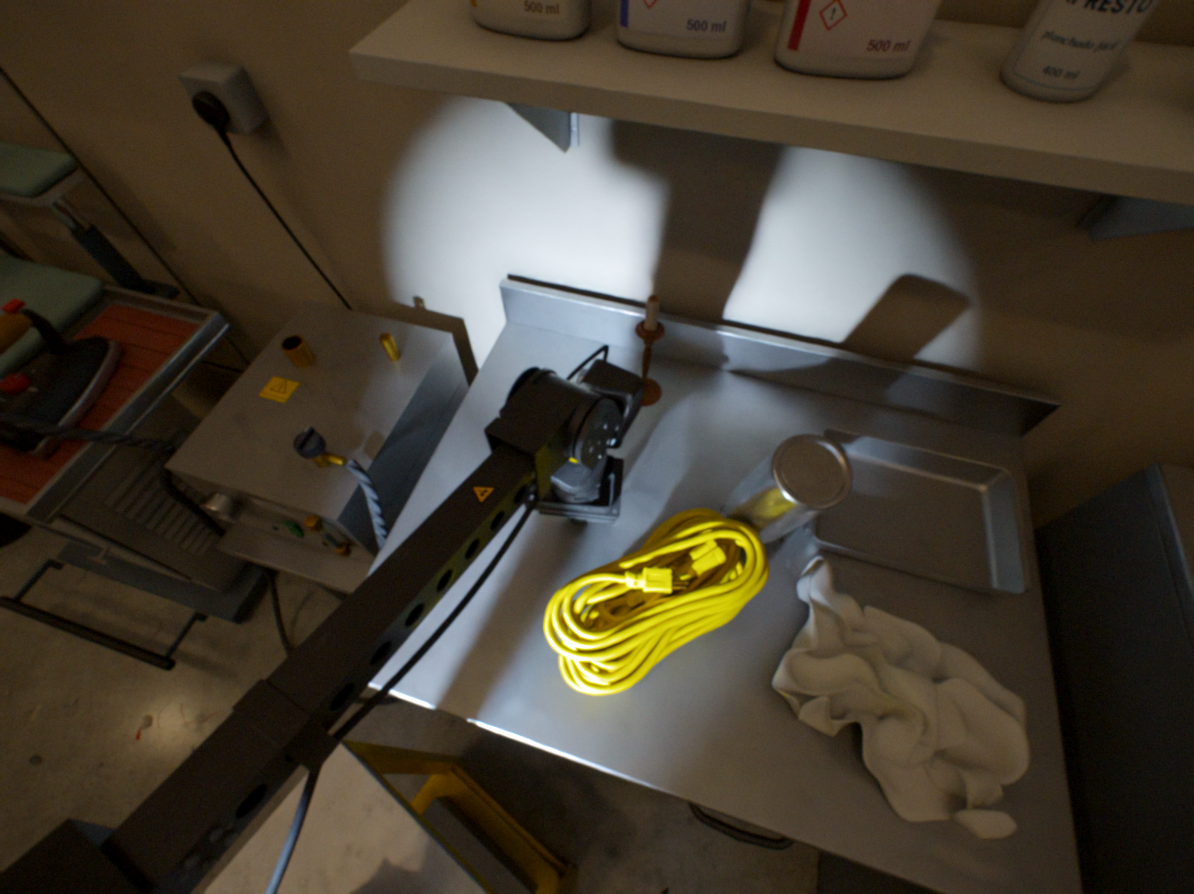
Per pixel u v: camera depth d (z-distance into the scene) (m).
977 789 0.506
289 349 0.900
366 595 0.302
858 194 0.600
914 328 0.721
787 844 0.601
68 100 0.843
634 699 0.595
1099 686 0.615
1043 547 0.762
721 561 0.541
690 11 0.396
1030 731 0.575
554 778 1.319
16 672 1.462
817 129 0.381
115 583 1.593
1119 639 0.605
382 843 0.653
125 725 1.390
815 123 0.378
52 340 0.787
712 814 1.278
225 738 0.249
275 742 0.249
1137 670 0.574
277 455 0.811
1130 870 0.528
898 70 0.396
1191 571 0.547
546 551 0.689
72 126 0.889
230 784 0.237
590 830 1.263
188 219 0.999
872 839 0.526
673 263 0.752
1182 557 0.558
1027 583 0.621
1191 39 0.426
